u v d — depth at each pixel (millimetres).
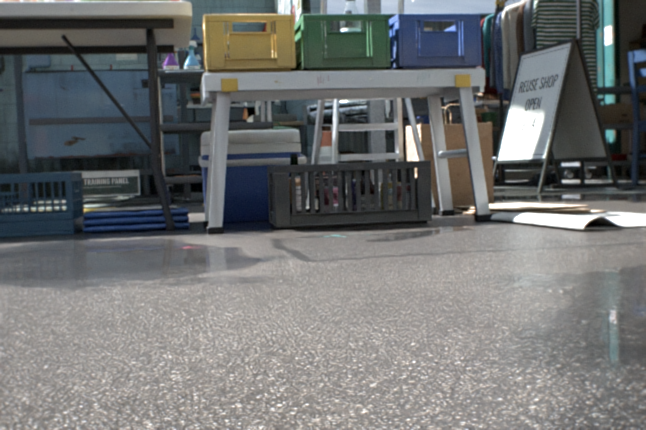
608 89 7794
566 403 616
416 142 3114
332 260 1655
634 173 5986
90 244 2284
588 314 971
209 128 5398
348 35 2557
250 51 2509
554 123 4894
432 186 3461
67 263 1786
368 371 735
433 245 1894
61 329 997
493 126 7803
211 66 2486
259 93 2877
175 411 632
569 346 806
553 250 1692
